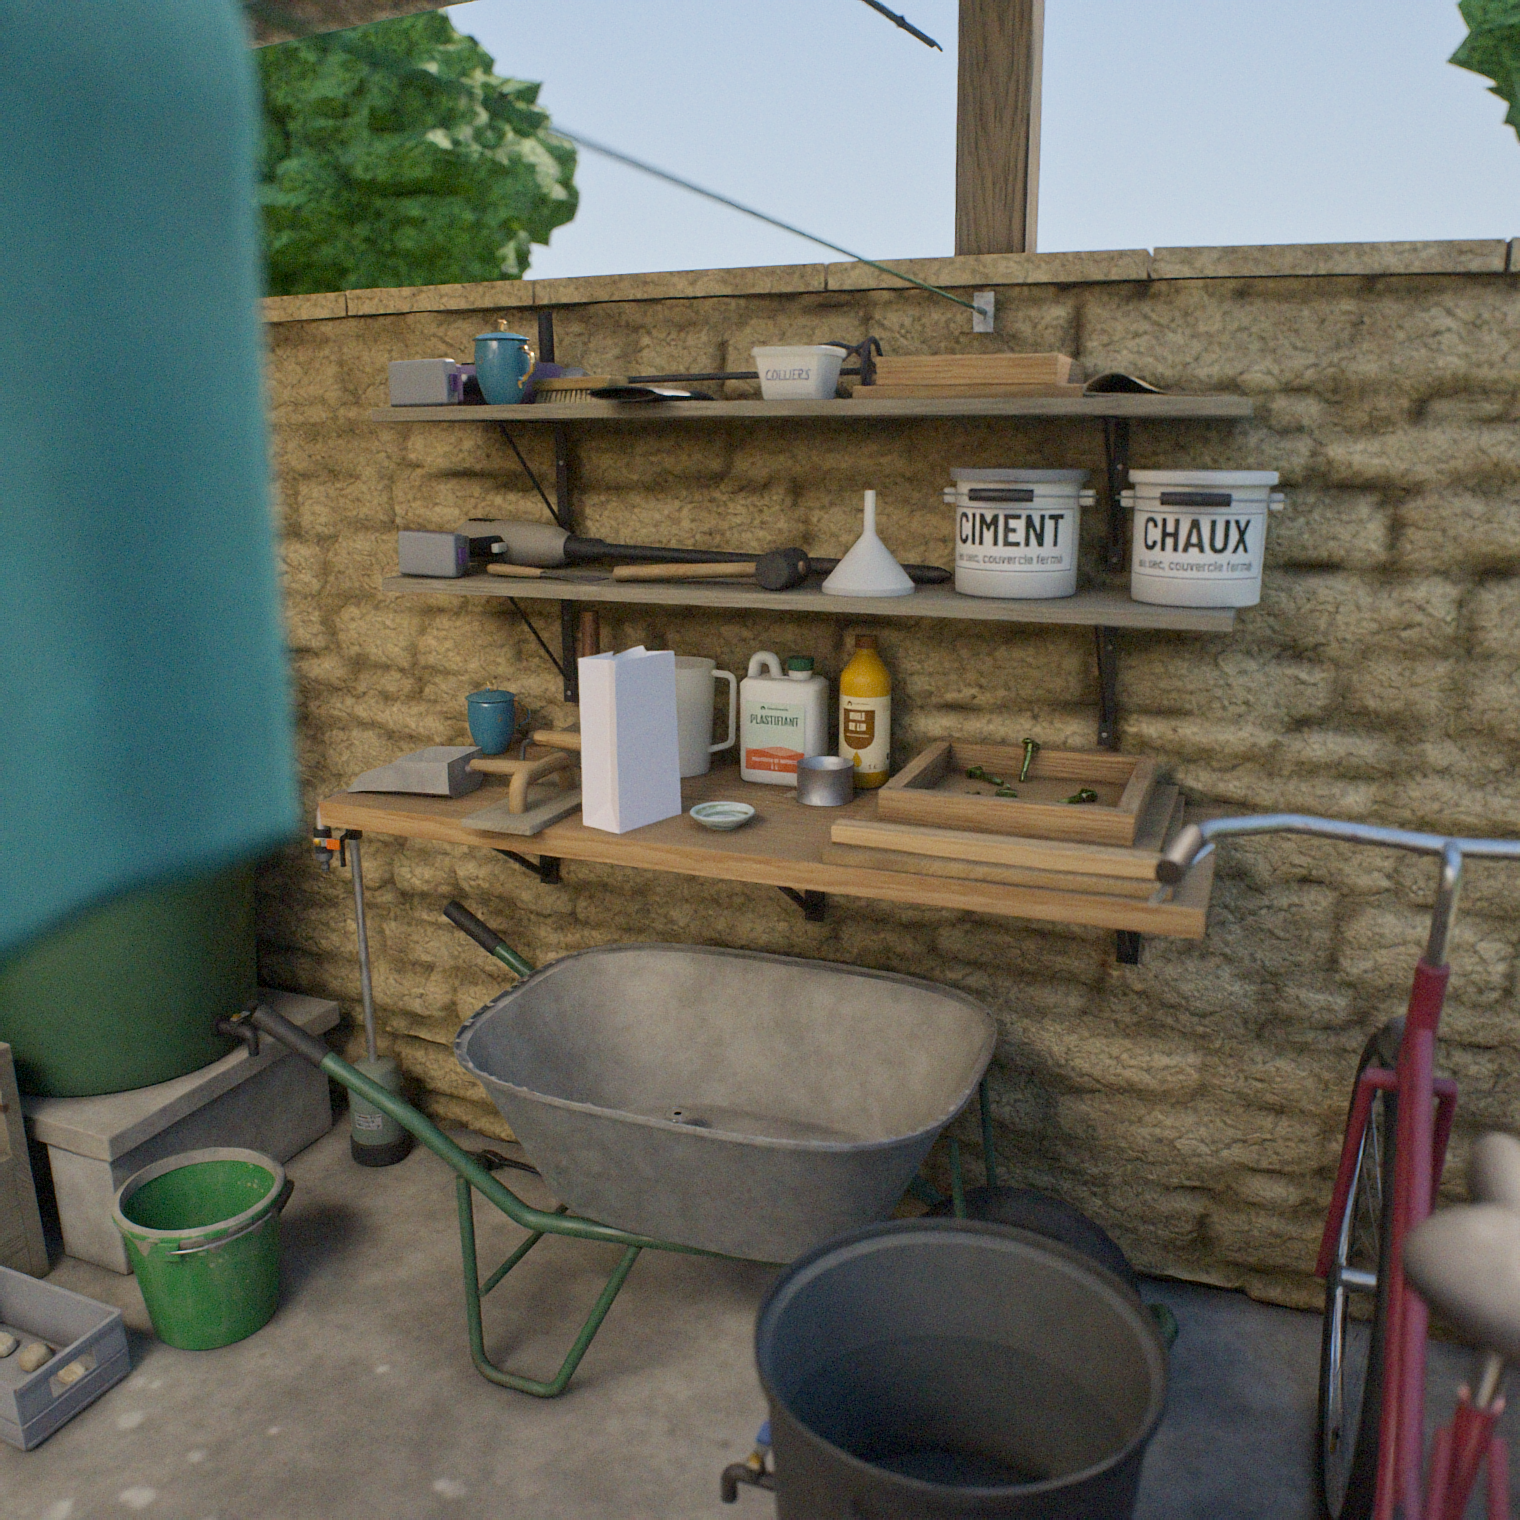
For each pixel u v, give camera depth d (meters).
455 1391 2.019
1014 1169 2.318
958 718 2.183
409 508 2.475
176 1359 2.076
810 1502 1.182
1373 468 1.853
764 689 2.136
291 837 0.617
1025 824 1.763
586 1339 1.974
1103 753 2.042
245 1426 1.932
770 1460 1.880
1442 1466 0.941
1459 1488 0.966
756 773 2.175
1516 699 1.847
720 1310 2.220
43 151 0.456
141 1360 2.071
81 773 0.505
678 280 2.171
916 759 2.005
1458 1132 2.019
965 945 2.272
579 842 1.903
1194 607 1.768
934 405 1.771
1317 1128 2.103
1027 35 1.905
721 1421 1.959
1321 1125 2.104
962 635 2.154
